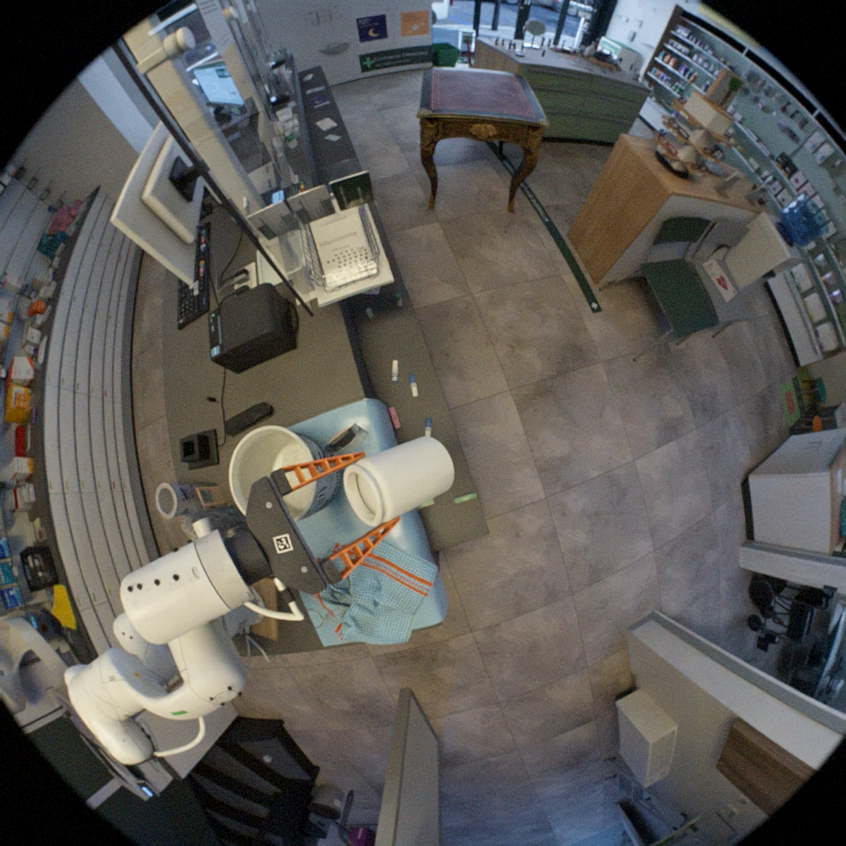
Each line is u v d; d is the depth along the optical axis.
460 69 1.109
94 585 0.934
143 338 1.785
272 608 0.723
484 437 1.721
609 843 1.183
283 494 0.305
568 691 1.569
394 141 1.946
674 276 1.360
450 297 1.794
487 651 1.607
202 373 0.802
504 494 1.693
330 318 0.815
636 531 1.671
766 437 1.727
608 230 1.433
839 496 0.789
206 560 0.225
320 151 1.126
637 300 1.809
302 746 1.503
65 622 0.616
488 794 1.452
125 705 0.146
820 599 0.823
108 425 1.418
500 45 1.091
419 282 1.803
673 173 0.878
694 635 1.174
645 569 1.648
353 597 0.697
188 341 0.812
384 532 0.355
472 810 1.422
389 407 1.005
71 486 0.987
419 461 0.370
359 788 1.455
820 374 1.620
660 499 1.688
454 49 1.807
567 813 1.377
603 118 1.543
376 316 1.033
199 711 0.183
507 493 1.694
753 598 1.536
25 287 0.682
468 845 1.321
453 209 1.861
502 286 1.804
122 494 1.439
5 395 0.626
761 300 1.852
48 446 0.847
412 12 1.174
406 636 0.736
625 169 1.042
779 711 0.336
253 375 0.800
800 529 1.081
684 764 0.744
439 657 1.603
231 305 0.672
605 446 1.718
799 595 1.053
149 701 0.152
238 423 0.740
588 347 1.771
